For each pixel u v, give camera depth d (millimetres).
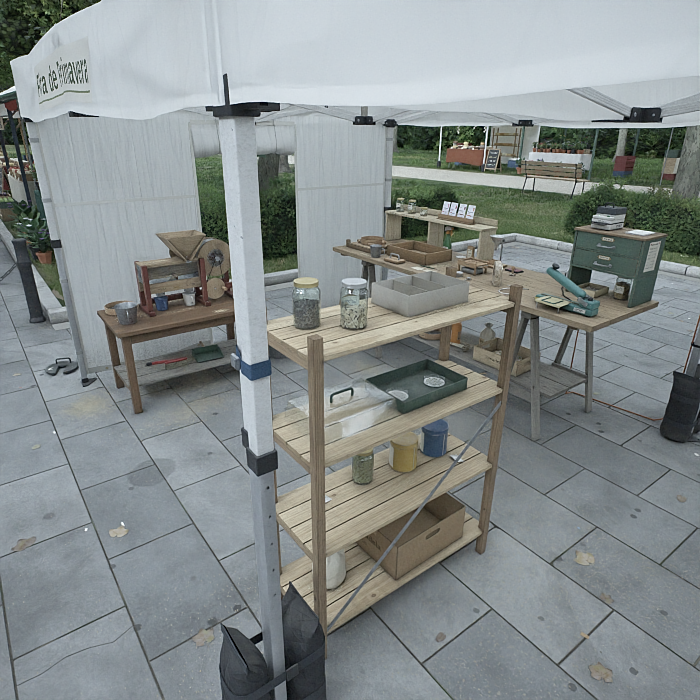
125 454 3080
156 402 3665
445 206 4221
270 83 751
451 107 1311
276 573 1389
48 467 2955
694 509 2683
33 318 5097
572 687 1817
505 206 12141
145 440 3219
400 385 2061
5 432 3290
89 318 3839
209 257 3724
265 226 6891
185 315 3582
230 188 1009
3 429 3318
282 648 1506
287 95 702
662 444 3239
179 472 2925
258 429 1195
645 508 2685
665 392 3887
